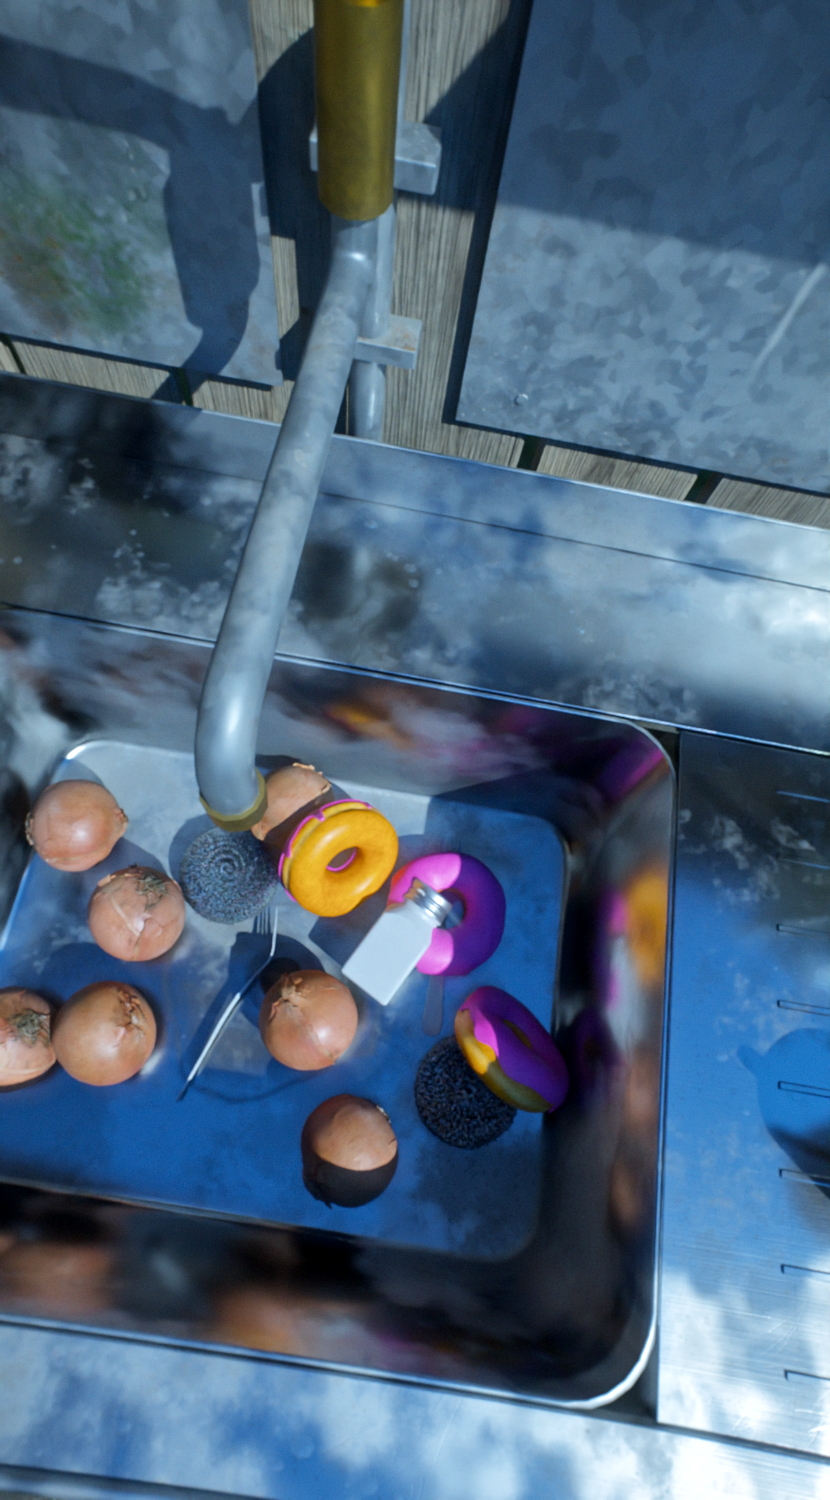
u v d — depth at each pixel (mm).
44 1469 367
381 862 632
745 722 532
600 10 313
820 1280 423
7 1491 361
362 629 530
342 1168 527
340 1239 575
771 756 528
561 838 697
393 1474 377
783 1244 428
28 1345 381
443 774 650
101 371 539
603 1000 555
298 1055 556
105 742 689
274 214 418
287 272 448
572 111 344
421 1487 377
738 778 520
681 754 522
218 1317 416
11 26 352
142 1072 604
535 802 675
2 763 590
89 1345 383
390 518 562
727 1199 433
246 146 379
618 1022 522
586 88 336
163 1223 547
